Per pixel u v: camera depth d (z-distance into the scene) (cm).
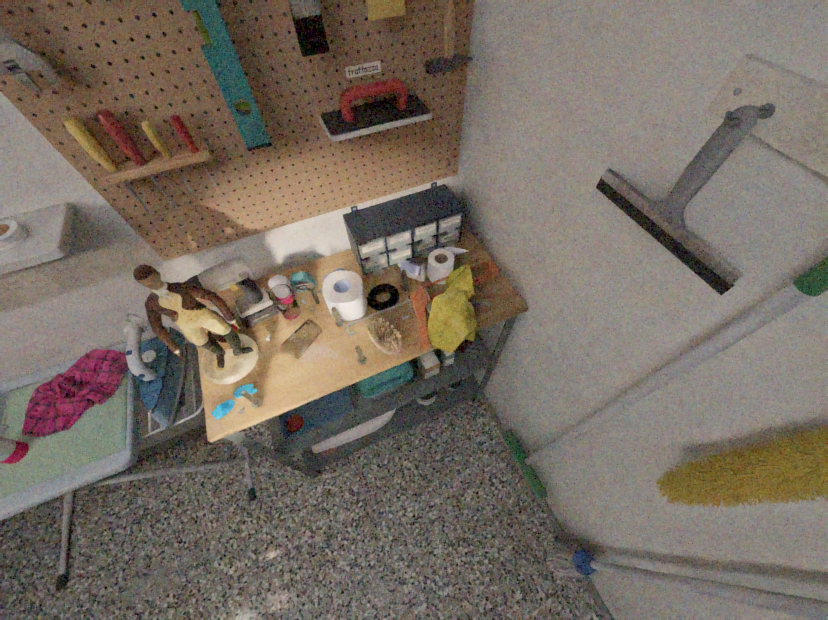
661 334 61.8
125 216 74.6
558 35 59.4
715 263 43.5
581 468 106.8
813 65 33.9
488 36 75.9
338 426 122.3
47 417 86.8
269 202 86.2
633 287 63.8
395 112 74.4
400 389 129.7
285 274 107.2
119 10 51.5
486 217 105.9
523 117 74.8
